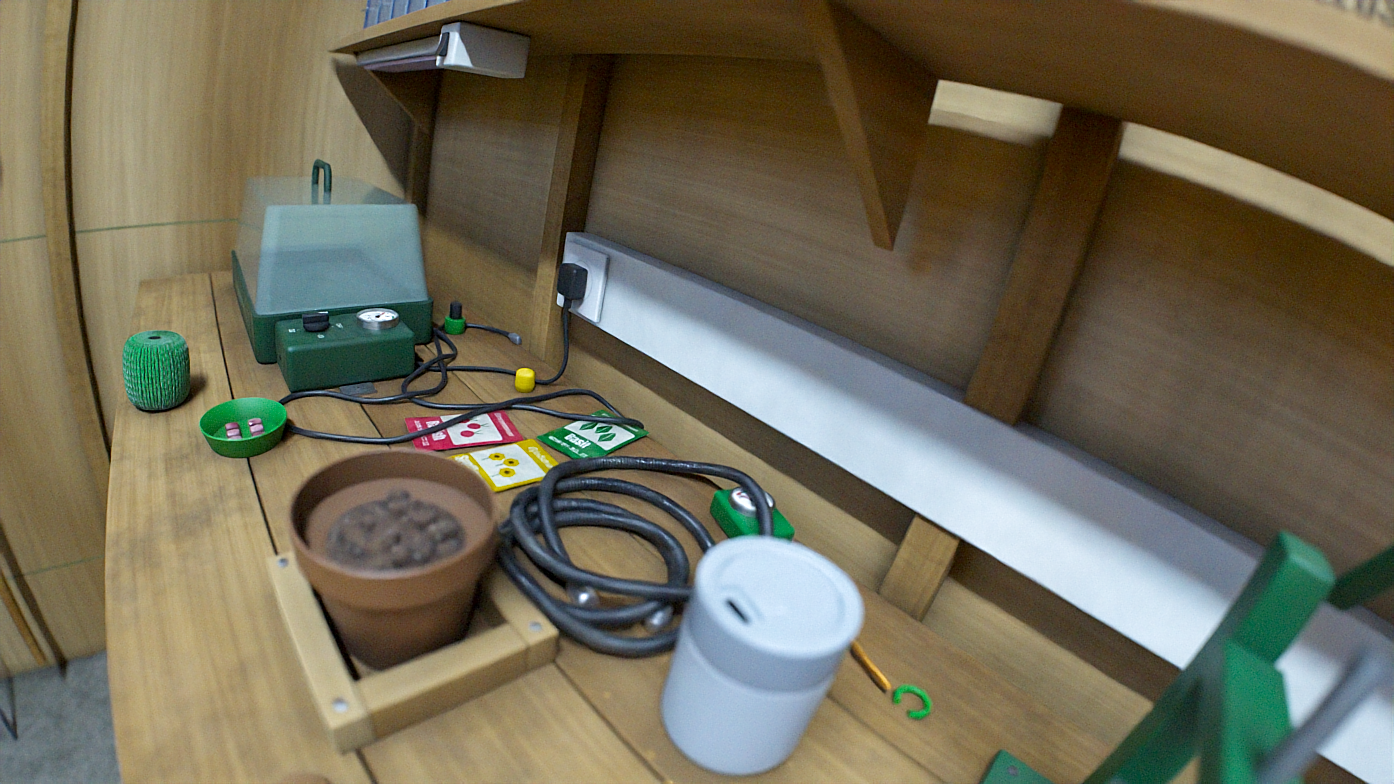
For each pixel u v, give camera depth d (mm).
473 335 854
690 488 597
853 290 516
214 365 595
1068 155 335
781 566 320
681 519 531
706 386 603
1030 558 395
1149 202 331
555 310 803
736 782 306
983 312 436
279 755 245
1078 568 369
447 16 498
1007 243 412
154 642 271
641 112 664
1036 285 369
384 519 329
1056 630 424
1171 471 348
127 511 354
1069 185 339
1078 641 410
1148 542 331
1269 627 186
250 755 238
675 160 640
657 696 355
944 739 354
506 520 465
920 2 236
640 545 496
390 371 659
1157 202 327
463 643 323
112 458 399
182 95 740
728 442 655
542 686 342
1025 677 446
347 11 878
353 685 274
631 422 679
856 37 298
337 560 291
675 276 608
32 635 723
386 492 357
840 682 393
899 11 259
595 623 375
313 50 872
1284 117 169
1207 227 305
